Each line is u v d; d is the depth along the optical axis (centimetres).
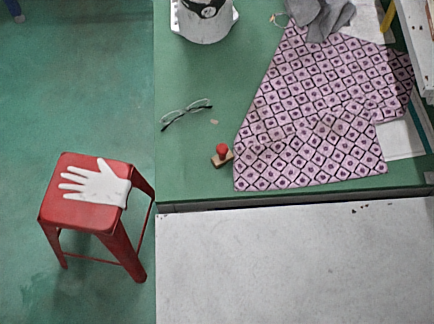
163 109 128.2
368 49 135.4
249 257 111.6
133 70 227.7
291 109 127.5
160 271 110.4
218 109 128.1
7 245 193.0
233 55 135.4
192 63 134.3
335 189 118.5
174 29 138.0
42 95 222.2
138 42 234.5
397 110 127.1
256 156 121.4
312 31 137.8
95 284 186.4
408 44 86.5
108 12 242.4
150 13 242.0
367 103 127.6
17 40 235.5
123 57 230.9
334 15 138.0
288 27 138.6
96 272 188.3
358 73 132.0
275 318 105.9
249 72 133.0
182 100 129.3
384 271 110.1
